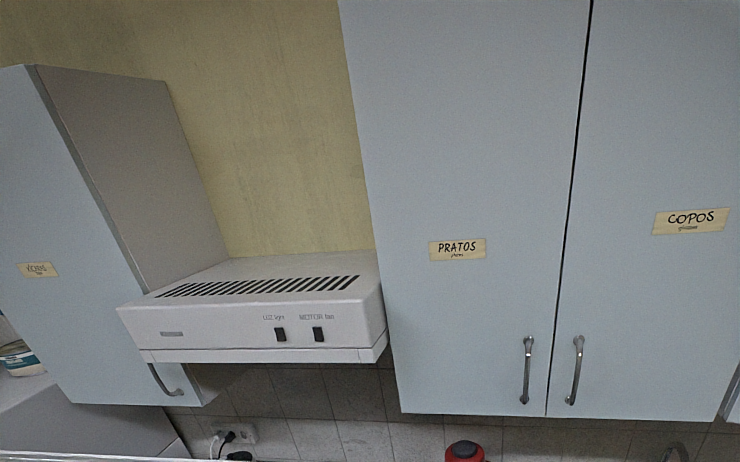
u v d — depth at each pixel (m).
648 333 0.707
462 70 0.539
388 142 0.606
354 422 1.398
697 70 0.497
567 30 0.498
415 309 0.762
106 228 0.781
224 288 0.827
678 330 0.694
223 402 1.461
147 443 1.437
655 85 0.513
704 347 0.703
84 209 0.766
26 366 1.180
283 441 1.529
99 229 0.785
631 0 0.472
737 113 0.514
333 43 0.788
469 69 0.537
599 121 0.545
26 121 0.687
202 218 1.003
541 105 0.546
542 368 0.788
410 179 0.630
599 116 0.541
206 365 1.043
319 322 0.721
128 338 0.944
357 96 0.578
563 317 0.718
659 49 0.493
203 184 1.000
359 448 1.473
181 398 1.035
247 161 0.949
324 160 0.916
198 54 0.840
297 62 0.817
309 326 0.730
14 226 0.817
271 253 1.077
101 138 0.756
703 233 0.600
